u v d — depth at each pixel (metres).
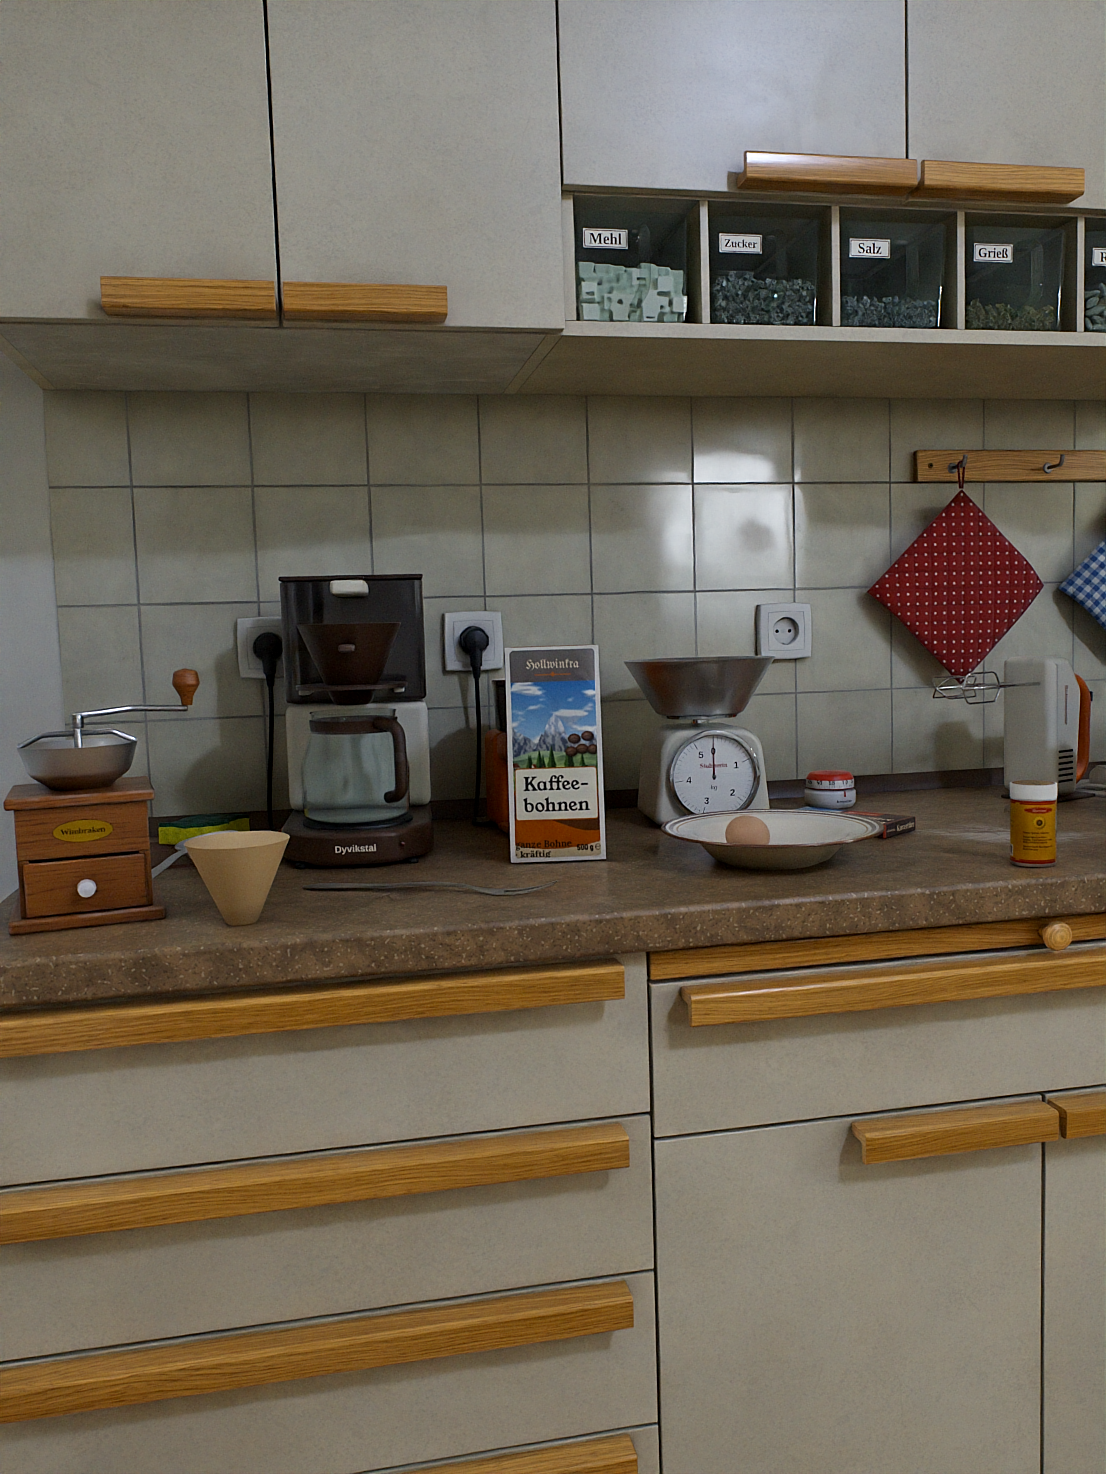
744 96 1.273
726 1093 1.080
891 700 1.721
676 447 1.627
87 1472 0.990
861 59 1.296
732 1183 1.088
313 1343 0.993
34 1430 0.979
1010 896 1.100
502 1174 1.011
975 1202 1.141
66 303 1.154
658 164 1.260
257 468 1.517
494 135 1.223
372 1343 1.000
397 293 1.187
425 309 1.194
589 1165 1.027
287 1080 0.998
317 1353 0.991
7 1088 0.953
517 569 1.595
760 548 1.662
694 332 1.303
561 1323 1.033
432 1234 1.034
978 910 1.095
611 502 1.614
